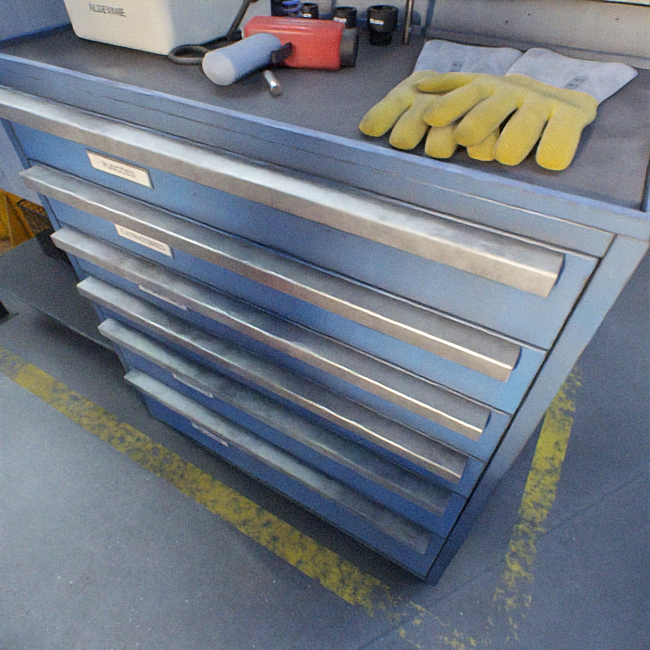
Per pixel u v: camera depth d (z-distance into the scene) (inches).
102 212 25.18
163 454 50.47
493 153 15.54
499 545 43.84
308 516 45.73
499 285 16.54
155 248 27.09
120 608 40.02
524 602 40.45
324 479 34.98
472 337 18.03
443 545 33.11
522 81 19.59
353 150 16.15
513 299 16.61
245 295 25.46
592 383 57.58
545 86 19.69
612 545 43.87
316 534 44.51
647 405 55.26
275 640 38.41
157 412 47.77
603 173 15.49
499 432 21.64
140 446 51.13
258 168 18.48
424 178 15.42
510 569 42.35
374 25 25.43
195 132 19.57
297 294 20.80
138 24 23.40
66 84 21.98
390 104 17.67
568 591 41.07
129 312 31.91
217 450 45.40
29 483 48.05
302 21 22.39
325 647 38.08
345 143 16.18
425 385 21.91
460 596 40.77
